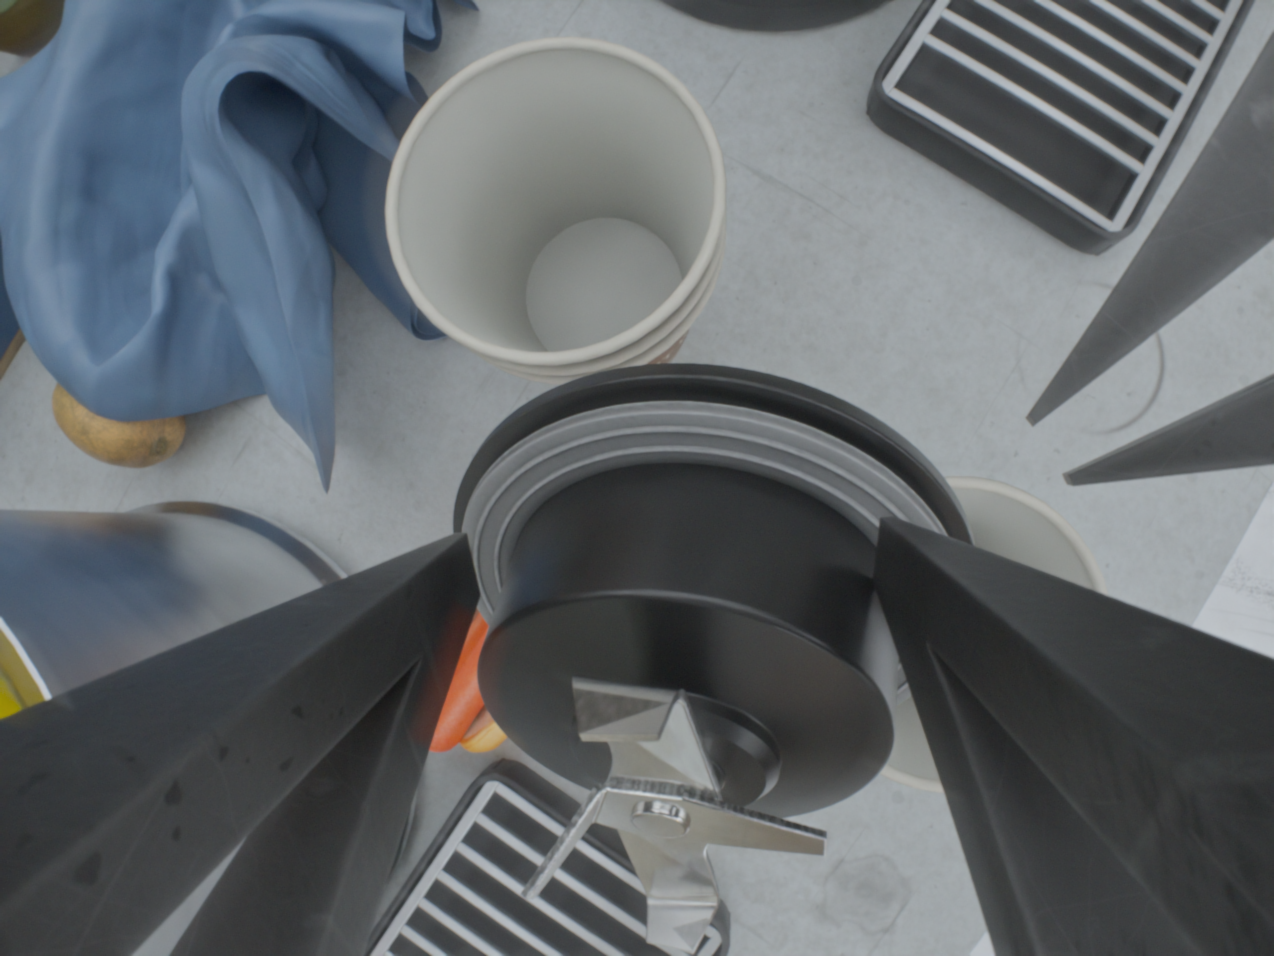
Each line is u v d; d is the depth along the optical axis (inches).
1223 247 2.85
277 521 12.44
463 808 10.99
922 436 11.44
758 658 3.50
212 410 12.65
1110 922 2.35
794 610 3.44
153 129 11.68
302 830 2.84
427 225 8.22
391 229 7.54
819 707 3.66
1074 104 11.24
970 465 11.35
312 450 10.04
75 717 2.07
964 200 11.52
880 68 10.80
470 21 12.49
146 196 11.84
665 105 7.74
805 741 3.83
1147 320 3.10
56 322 10.25
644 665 3.65
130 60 10.94
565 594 3.57
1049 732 2.21
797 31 11.91
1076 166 11.21
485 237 9.54
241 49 8.50
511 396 12.12
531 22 12.38
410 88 11.57
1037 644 2.28
